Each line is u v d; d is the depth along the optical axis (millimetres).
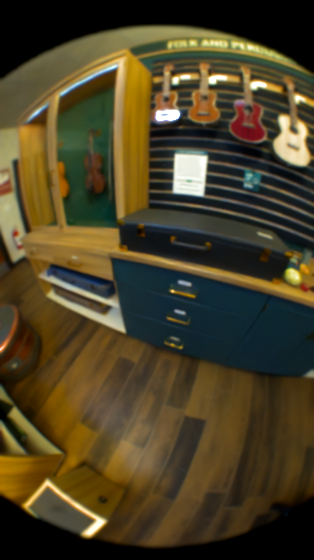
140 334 1128
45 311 1477
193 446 624
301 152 369
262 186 668
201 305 748
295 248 795
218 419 764
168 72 291
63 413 723
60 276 1251
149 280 772
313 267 746
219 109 458
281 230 767
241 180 701
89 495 183
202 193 840
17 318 847
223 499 249
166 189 904
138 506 246
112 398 886
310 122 235
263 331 695
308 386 792
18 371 761
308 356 663
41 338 1199
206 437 668
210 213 903
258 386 920
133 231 652
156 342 1117
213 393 927
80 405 803
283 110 282
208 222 659
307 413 600
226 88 325
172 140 679
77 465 435
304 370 749
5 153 1119
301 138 316
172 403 881
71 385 912
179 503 271
